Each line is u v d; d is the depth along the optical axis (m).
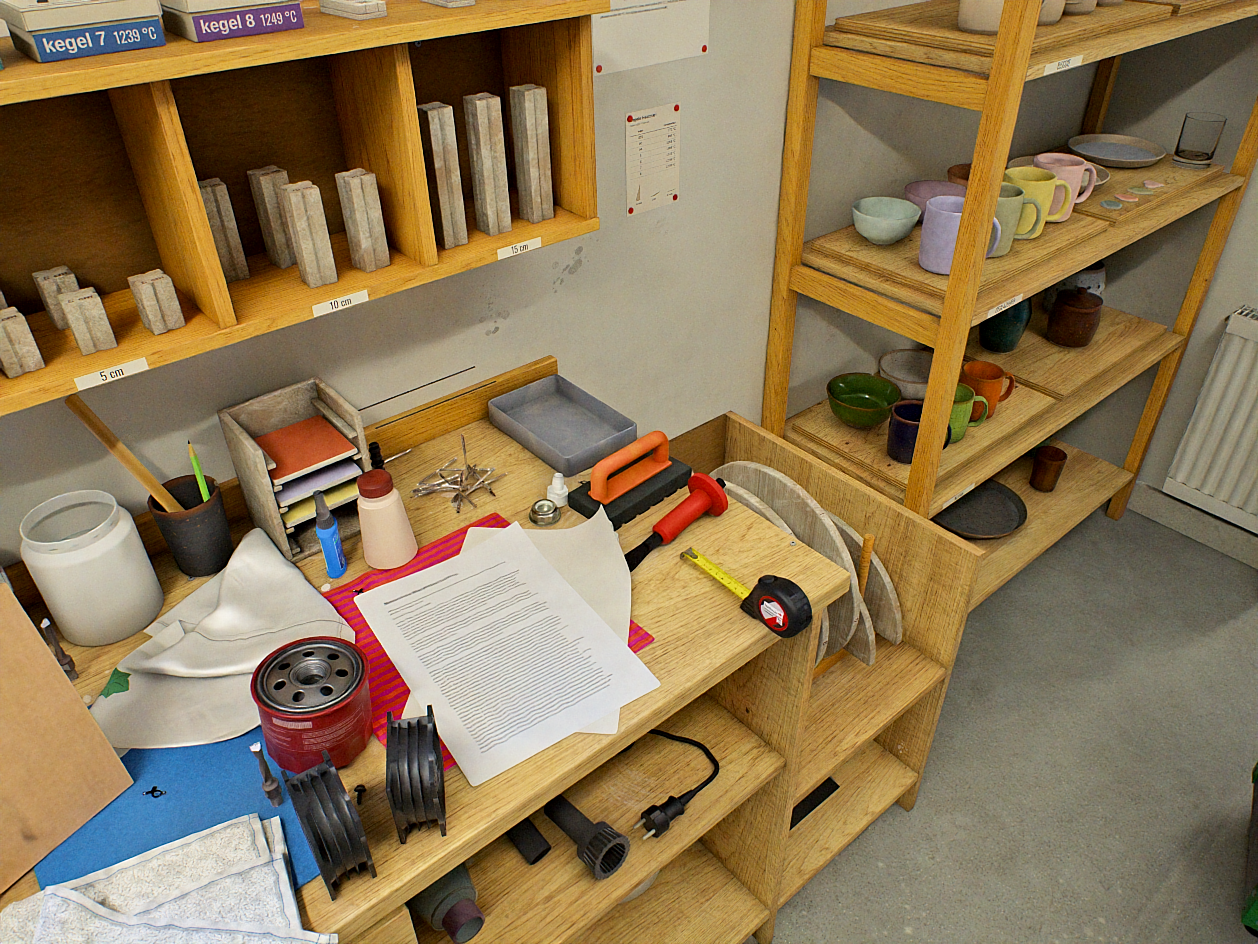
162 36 0.748
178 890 0.716
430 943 1.066
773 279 1.648
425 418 1.260
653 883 1.526
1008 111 1.211
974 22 1.282
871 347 1.984
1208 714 1.947
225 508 1.121
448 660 0.942
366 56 0.907
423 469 1.226
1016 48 1.163
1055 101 2.038
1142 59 2.094
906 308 1.473
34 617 1.003
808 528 1.372
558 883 1.125
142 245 0.941
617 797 1.224
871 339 1.970
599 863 1.105
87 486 1.018
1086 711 1.957
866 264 1.544
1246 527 2.213
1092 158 1.939
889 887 1.639
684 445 1.681
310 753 0.803
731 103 1.400
